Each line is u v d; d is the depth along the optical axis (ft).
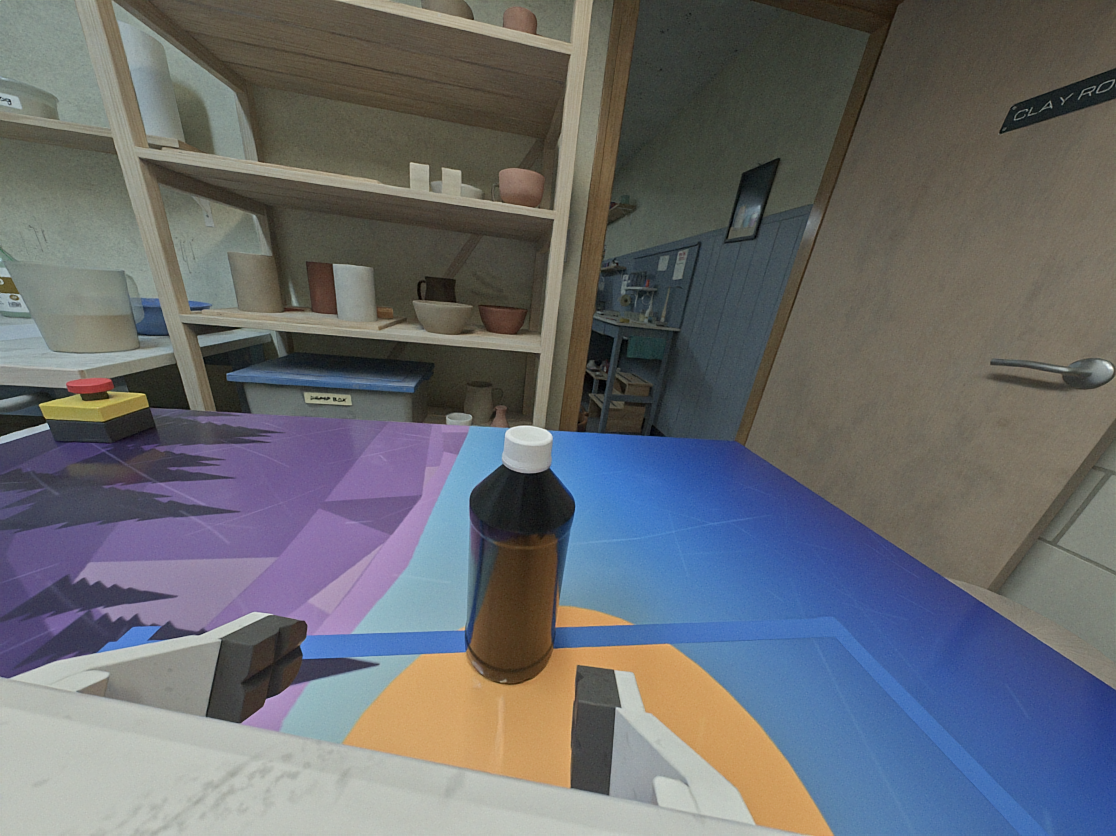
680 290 8.359
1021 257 2.684
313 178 2.400
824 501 1.791
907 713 0.831
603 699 0.247
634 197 11.749
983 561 2.804
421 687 0.771
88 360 2.385
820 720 0.796
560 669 0.841
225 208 3.560
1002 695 0.900
